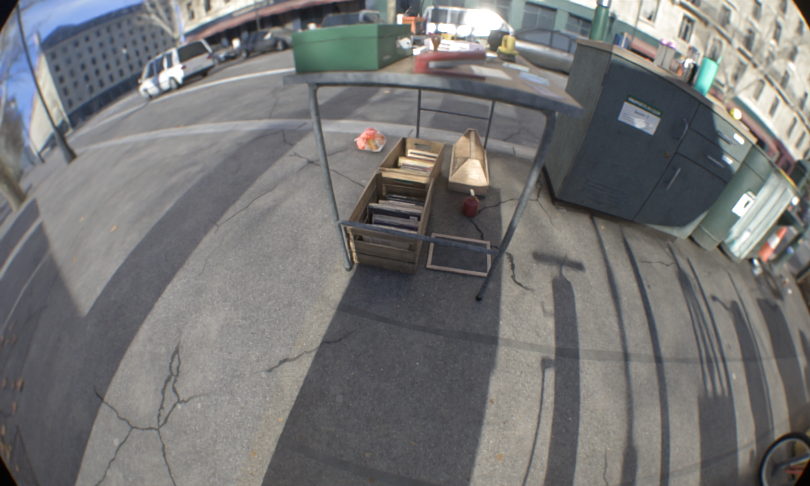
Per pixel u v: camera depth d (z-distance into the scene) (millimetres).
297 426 592
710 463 293
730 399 433
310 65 400
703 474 278
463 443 578
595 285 938
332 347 772
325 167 628
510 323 838
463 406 654
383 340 797
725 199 808
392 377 715
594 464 474
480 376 716
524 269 997
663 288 907
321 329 812
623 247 1095
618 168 958
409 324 837
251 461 494
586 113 894
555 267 1005
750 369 473
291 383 679
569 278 965
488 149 1695
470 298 907
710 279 924
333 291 914
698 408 480
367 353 765
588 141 931
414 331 821
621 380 651
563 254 1055
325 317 843
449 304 891
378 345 784
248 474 464
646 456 437
